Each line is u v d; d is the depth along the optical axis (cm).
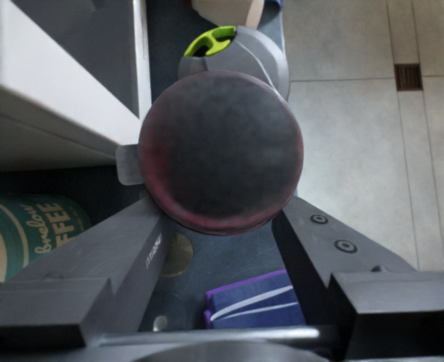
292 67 129.4
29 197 24.5
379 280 5.8
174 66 32.8
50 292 5.2
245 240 31.9
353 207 126.7
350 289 5.4
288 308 29.0
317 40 131.6
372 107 131.4
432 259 128.1
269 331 5.5
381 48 134.3
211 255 31.4
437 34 137.7
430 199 130.4
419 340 5.3
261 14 34.3
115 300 6.0
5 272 17.9
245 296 29.8
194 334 5.4
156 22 33.0
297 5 132.1
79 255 7.4
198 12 31.5
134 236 8.5
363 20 134.6
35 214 22.5
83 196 30.7
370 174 128.7
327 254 7.7
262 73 23.1
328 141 128.1
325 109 129.2
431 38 137.2
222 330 5.6
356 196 127.2
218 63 23.0
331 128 128.7
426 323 5.1
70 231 26.0
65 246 7.9
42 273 6.6
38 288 5.3
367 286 5.6
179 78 23.8
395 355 5.4
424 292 5.4
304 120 127.9
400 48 135.2
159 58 32.7
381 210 127.8
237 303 29.2
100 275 6.6
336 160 127.7
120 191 31.1
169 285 30.8
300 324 28.8
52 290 5.2
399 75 134.2
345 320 5.3
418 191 130.2
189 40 33.2
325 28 132.5
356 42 133.3
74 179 30.7
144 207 10.9
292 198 12.4
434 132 133.3
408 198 129.4
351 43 133.1
